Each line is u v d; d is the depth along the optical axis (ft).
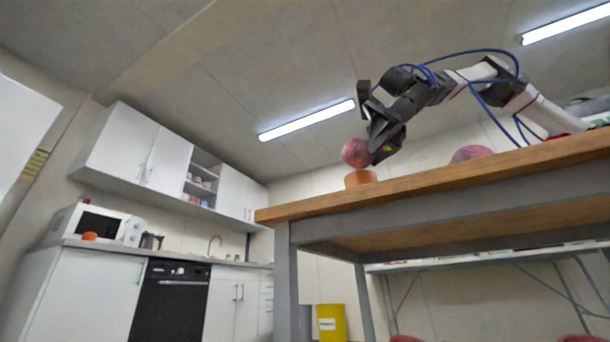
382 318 7.571
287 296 1.246
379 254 2.872
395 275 7.945
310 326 7.901
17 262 4.572
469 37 5.731
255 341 7.803
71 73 6.109
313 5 4.954
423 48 5.973
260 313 8.123
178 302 5.562
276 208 1.426
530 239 2.252
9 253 4.506
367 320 2.602
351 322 7.947
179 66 5.891
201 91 6.933
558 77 6.965
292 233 1.424
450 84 1.645
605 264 5.705
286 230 1.435
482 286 6.724
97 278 4.306
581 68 6.671
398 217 1.169
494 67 1.891
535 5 5.059
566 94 7.640
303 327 7.712
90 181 5.987
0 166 3.427
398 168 9.591
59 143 5.749
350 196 1.224
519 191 0.974
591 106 6.235
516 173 0.978
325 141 9.580
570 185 0.899
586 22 5.416
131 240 5.407
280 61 6.155
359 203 1.229
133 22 5.060
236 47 5.739
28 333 3.335
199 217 9.144
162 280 5.368
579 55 6.263
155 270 5.276
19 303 3.758
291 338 1.148
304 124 8.230
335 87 7.039
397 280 7.850
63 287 3.842
